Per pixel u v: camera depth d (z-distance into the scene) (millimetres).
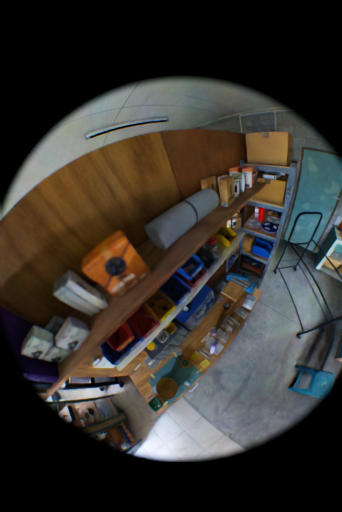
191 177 504
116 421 784
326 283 1381
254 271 1568
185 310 840
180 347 954
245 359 1259
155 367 874
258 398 863
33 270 216
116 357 456
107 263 253
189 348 930
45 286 259
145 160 331
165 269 355
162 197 459
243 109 863
